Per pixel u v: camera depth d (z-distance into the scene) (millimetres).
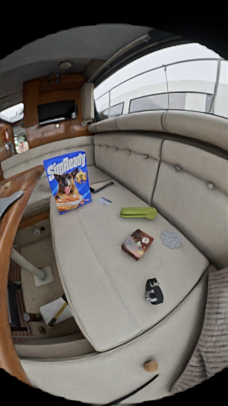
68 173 480
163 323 197
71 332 376
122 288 303
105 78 423
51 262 780
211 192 307
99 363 93
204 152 268
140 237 421
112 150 847
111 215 572
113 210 604
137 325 206
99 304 260
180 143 348
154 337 160
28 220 721
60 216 570
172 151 388
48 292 580
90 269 356
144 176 626
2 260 112
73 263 369
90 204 646
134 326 203
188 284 282
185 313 201
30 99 472
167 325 185
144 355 111
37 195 765
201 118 188
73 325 421
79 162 481
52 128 874
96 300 270
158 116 333
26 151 801
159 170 517
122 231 487
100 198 694
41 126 786
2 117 709
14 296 481
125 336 177
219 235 293
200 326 140
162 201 568
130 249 381
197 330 133
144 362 87
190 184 381
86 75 474
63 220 544
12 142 1525
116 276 337
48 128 848
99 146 1066
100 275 340
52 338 292
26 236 833
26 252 819
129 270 351
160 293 222
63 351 148
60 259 381
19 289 618
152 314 226
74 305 255
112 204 646
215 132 174
